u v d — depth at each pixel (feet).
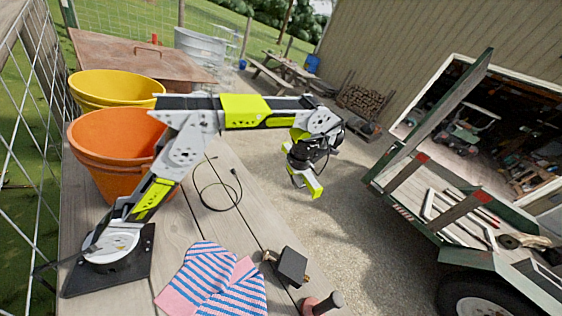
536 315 3.719
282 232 2.140
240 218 2.092
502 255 5.538
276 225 2.186
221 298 1.459
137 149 2.027
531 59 12.350
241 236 1.930
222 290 1.442
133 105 1.874
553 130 47.860
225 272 1.570
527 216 7.362
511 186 19.588
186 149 0.902
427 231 5.278
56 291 1.504
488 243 5.591
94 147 1.616
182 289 1.419
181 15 13.573
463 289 4.489
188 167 1.002
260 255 1.846
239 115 0.880
